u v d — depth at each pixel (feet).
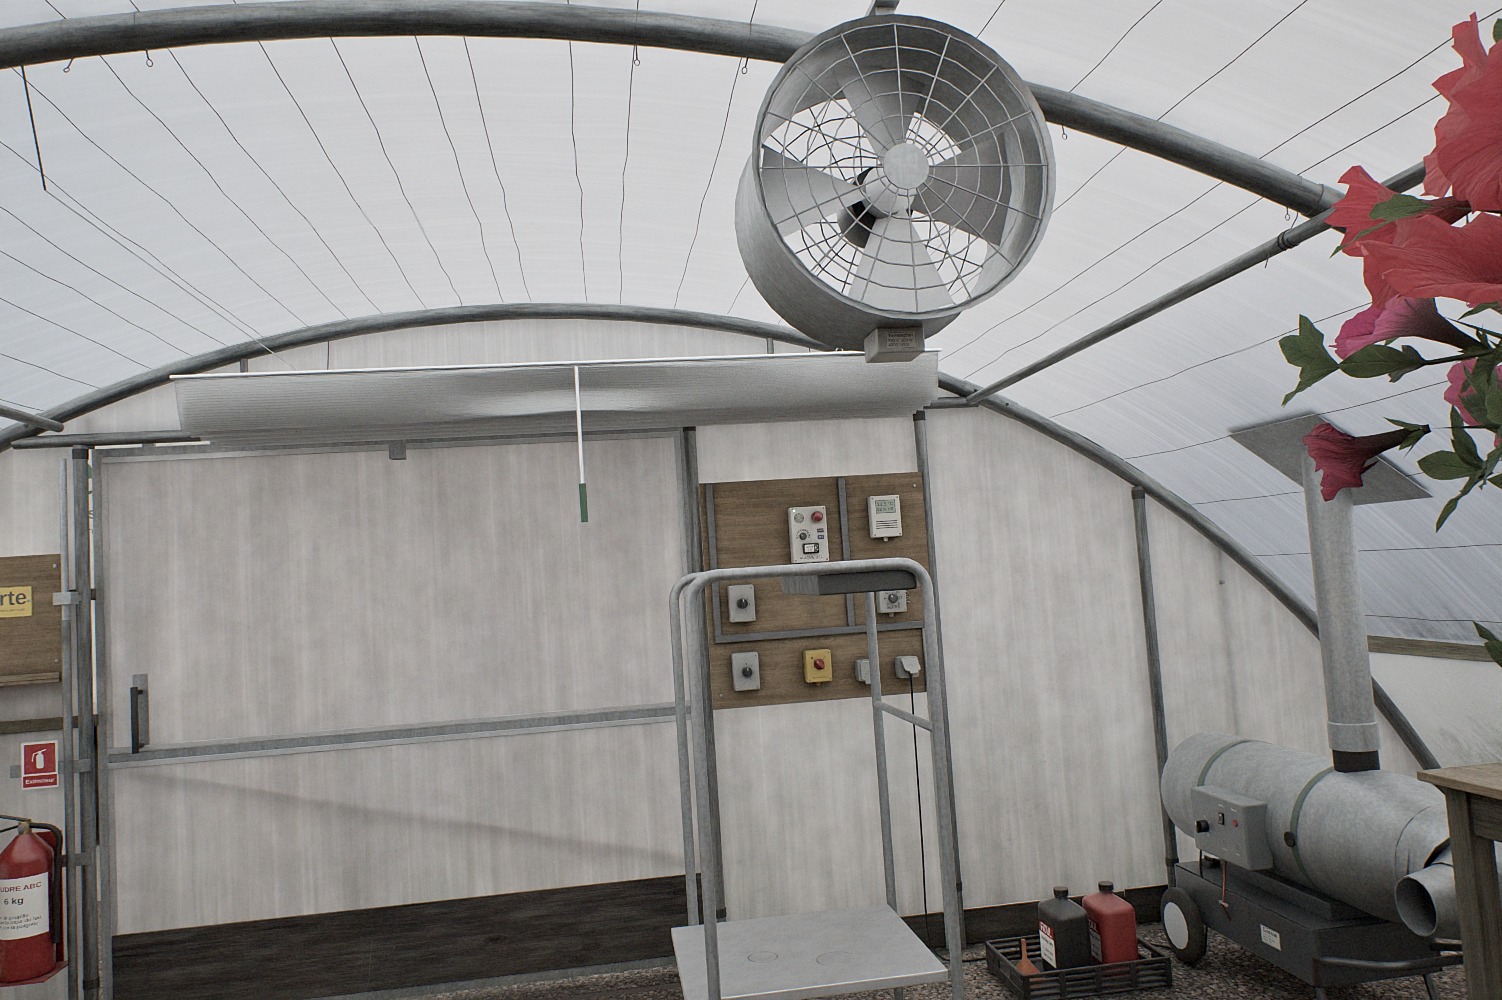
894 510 12.697
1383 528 10.926
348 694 12.162
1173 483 13.242
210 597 12.038
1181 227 7.843
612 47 6.679
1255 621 13.633
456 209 9.266
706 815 7.447
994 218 5.718
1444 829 8.826
